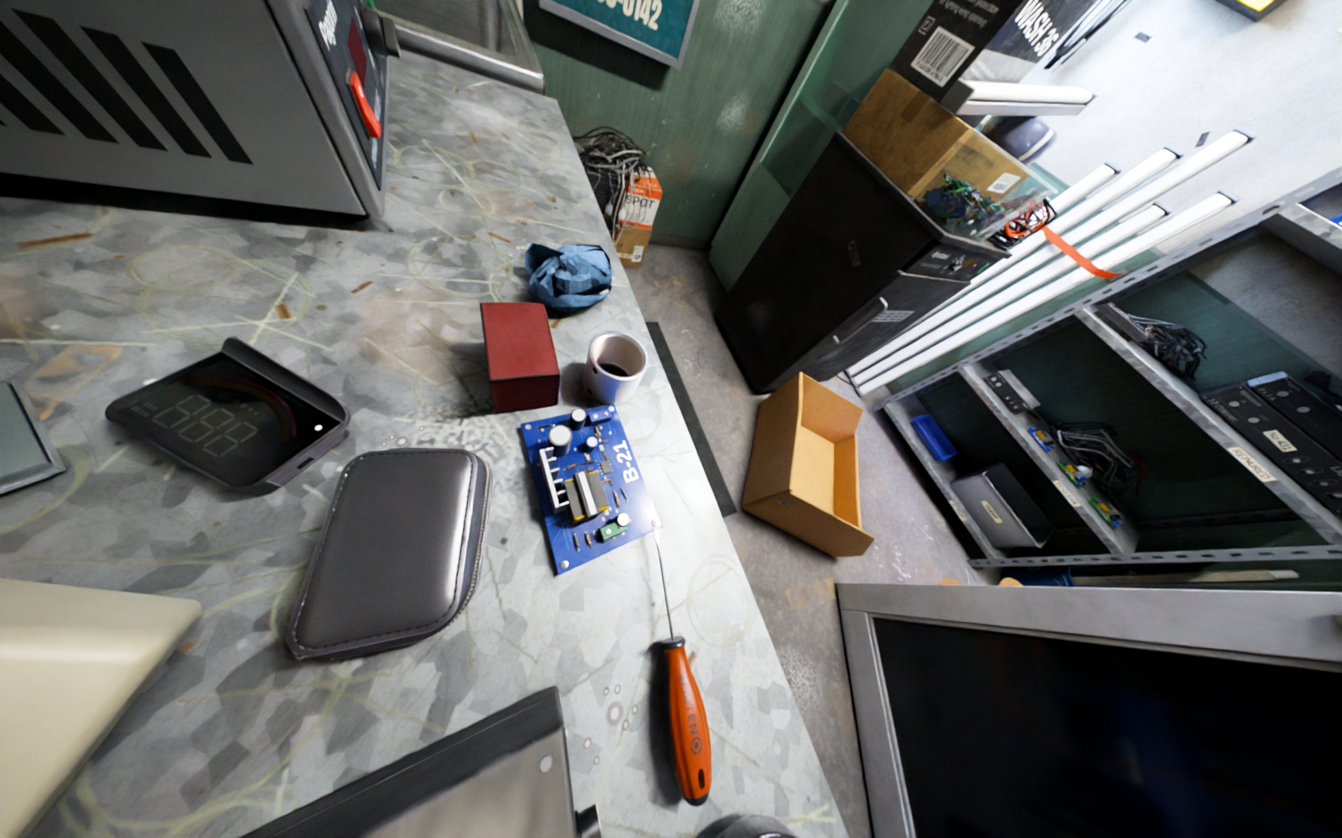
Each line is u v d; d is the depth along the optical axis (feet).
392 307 0.853
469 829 0.355
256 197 0.785
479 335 0.908
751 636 0.771
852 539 3.602
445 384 0.802
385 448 0.686
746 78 4.429
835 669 3.487
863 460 5.453
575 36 3.524
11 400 0.508
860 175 3.275
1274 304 3.402
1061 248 4.194
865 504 4.938
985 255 3.395
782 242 4.252
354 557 0.519
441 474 0.623
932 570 4.763
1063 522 4.963
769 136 4.954
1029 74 4.650
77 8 0.514
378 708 0.507
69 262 0.645
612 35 3.433
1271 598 1.616
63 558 0.469
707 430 4.510
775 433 4.213
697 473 0.946
